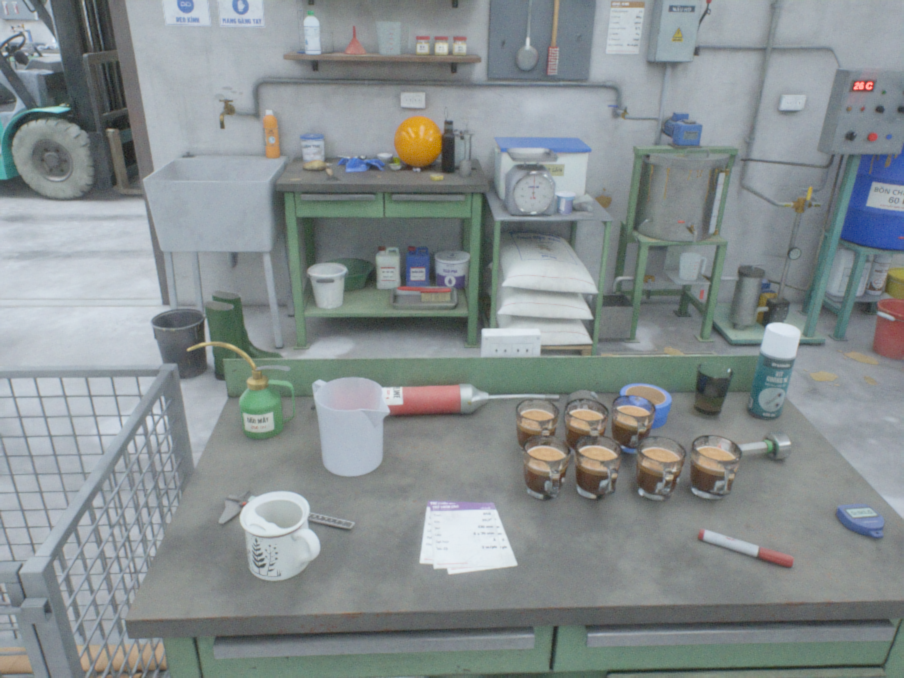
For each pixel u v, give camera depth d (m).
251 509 1.048
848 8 3.609
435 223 3.976
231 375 1.478
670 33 3.493
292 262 3.436
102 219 5.644
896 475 2.731
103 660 1.659
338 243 3.998
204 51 3.541
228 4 3.455
